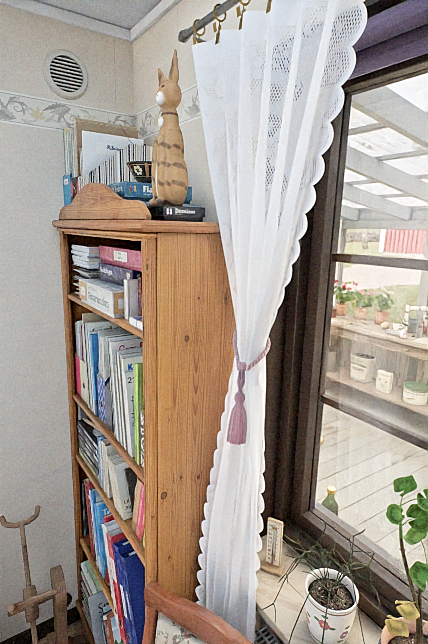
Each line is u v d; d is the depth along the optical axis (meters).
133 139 1.358
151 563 1.079
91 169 1.304
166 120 0.955
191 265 0.968
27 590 1.442
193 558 1.156
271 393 1.154
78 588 1.808
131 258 1.152
